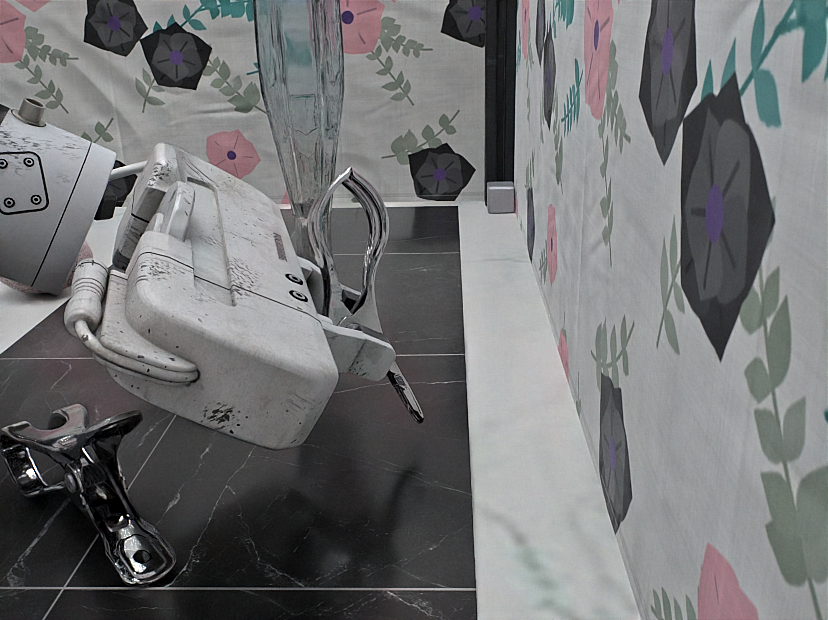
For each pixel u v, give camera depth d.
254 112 0.869
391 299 0.602
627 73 0.305
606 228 0.350
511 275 0.654
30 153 0.302
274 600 0.304
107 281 0.300
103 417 0.442
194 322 0.268
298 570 0.320
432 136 0.871
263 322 0.294
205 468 0.391
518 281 0.640
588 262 0.397
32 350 0.531
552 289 0.540
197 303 0.278
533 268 0.664
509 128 0.836
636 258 0.294
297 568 0.321
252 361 0.273
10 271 0.314
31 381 0.487
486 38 0.806
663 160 0.255
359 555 0.327
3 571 0.324
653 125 0.267
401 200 0.897
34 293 0.644
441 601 0.301
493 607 0.301
